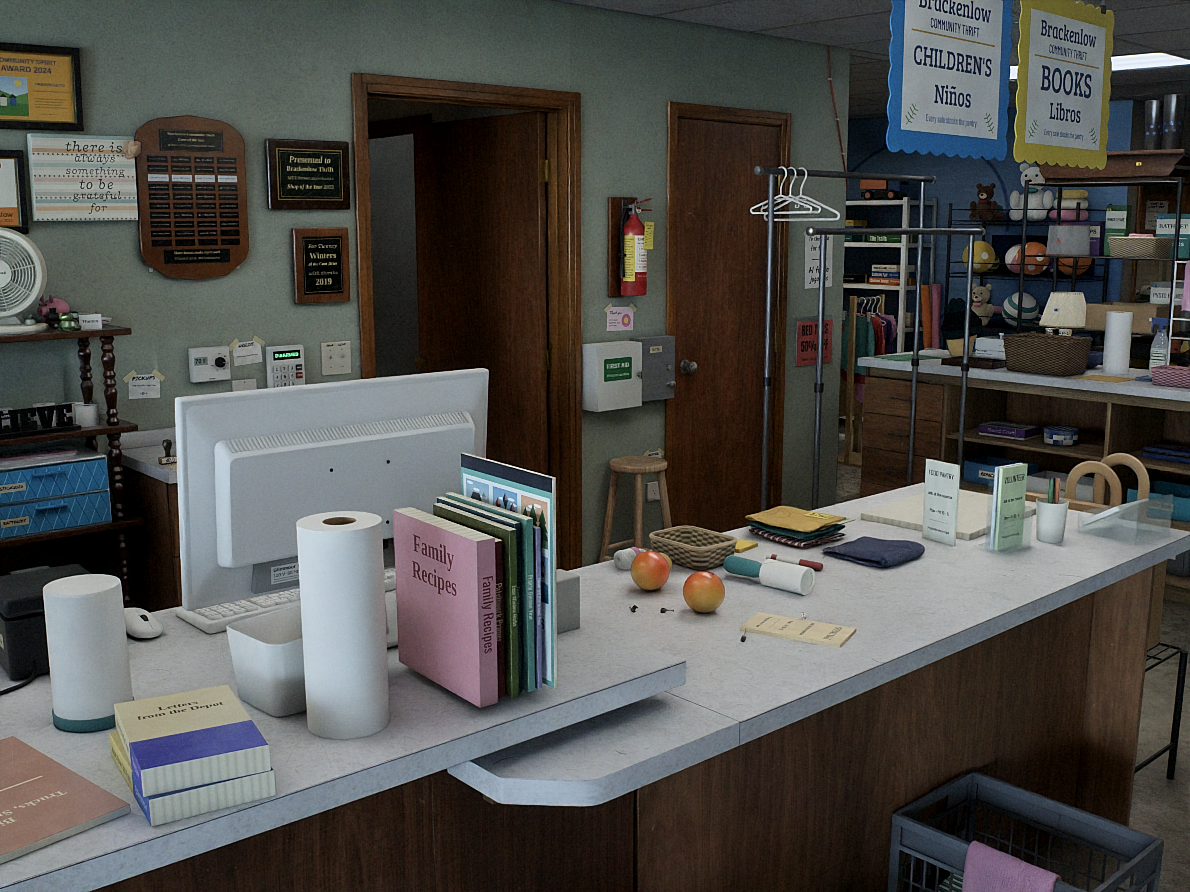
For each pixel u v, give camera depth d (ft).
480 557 5.158
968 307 16.967
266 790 4.516
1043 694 9.520
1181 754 11.660
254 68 12.462
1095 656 9.934
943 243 29.684
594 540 16.700
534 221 15.856
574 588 6.396
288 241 13.010
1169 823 10.290
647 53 16.086
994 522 8.800
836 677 6.360
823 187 18.950
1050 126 8.776
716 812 6.927
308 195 12.995
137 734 4.571
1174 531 9.363
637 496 15.868
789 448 19.289
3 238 10.678
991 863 7.552
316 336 13.402
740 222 17.780
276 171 12.710
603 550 16.367
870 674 6.498
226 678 5.734
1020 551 8.812
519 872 5.949
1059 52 8.726
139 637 6.233
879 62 20.452
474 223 16.834
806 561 8.381
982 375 18.078
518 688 5.407
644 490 17.218
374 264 21.792
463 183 16.907
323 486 5.929
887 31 17.175
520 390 16.538
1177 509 16.520
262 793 4.508
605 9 15.484
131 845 4.161
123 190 11.612
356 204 13.465
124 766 4.614
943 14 7.684
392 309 22.182
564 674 5.800
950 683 8.501
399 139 21.763
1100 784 10.031
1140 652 9.628
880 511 9.827
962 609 7.479
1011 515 8.843
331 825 5.163
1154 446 16.887
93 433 10.925
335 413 5.999
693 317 17.395
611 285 16.164
